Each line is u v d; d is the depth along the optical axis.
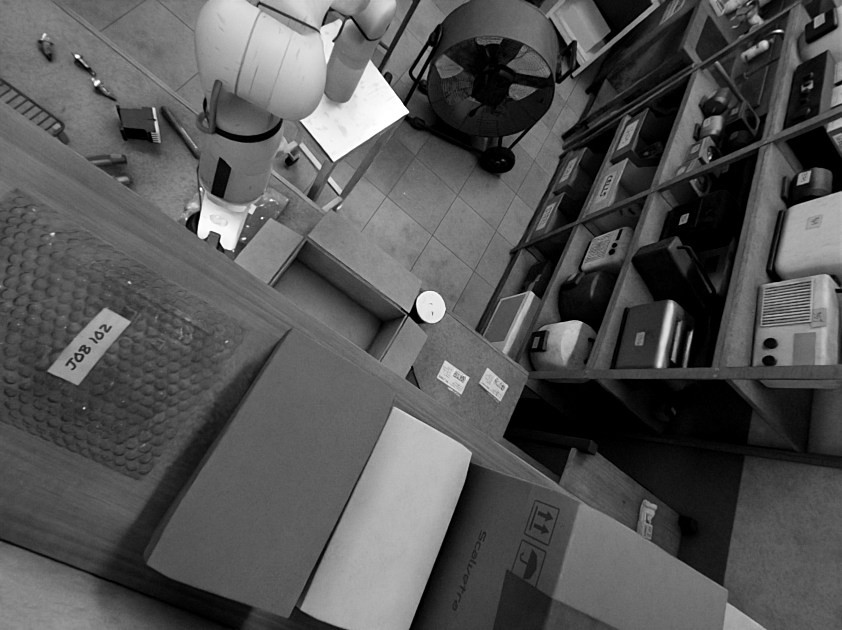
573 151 2.752
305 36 0.347
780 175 1.315
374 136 1.188
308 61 0.335
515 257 2.392
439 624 0.388
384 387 0.380
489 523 0.411
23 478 0.313
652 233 1.617
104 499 0.334
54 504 0.319
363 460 0.359
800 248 1.112
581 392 1.854
